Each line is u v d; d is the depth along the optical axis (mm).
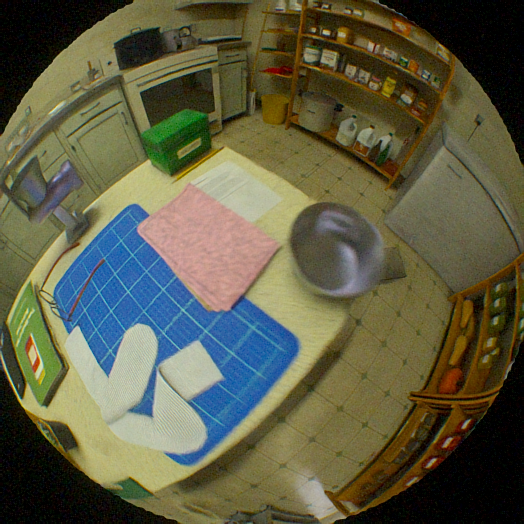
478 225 651
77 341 241
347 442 681
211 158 452
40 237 892
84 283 295
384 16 366
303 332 286
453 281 1005
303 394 832
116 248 331
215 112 1462
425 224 995
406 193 1003
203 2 602
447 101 663
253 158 1557
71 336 243
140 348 253
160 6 507
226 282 298
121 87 798
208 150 467
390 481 312
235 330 281
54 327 249
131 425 192
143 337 261
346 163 1609
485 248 659
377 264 274
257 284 318
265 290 314
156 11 553
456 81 430
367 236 302
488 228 589
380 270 259
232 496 496
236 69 1300
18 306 227
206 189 403
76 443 131
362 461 594
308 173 1502
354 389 833
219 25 1106
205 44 978
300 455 661
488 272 688
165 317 283
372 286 246
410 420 590
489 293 610
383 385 829
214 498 473
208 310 288
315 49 962
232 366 257
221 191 402
